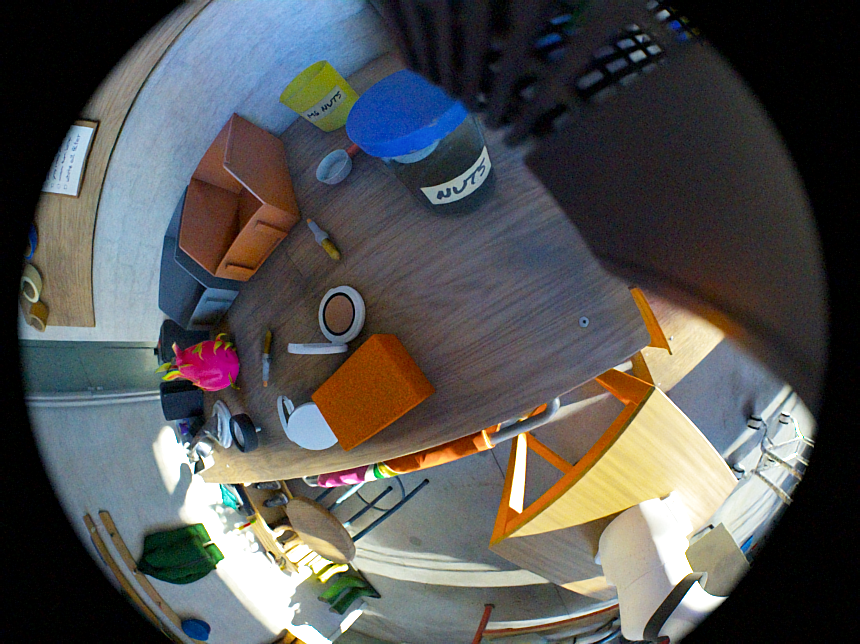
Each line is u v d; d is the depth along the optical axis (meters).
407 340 0.227
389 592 1.213
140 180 0.202
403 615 1.164
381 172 0.244
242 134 0.231
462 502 1.052
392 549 1.200
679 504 0.186
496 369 0.197
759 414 0.381
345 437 0.210
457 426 0.207
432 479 1.115
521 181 0.189
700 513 0.159
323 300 0.256
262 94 0.246
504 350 0.195
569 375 0.174
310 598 1.019
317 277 0.272
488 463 1.017
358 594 1.210
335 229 0.265
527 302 0.189
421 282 0.223
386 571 1.219
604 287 0.165
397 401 0.190
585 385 0.879
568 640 0.412
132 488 0.514
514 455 0.659
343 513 1.342
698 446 0.197
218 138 0.244
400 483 0.931
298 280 0.285
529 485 0.939
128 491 0.470
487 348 0.200
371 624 1.310
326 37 0.193
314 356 0.271
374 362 0.199
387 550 1.214
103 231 0.188
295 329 0.285
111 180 0.133
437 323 0.217
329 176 0.269
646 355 0.614
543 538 0.288
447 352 0.213
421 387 0.198
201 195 0.287
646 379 0.674
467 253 0.208
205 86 0.155
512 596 0.880
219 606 0.420
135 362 0.665
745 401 0.468
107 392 0.589
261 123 0.304
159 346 0.487
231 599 0.548
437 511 1.099
